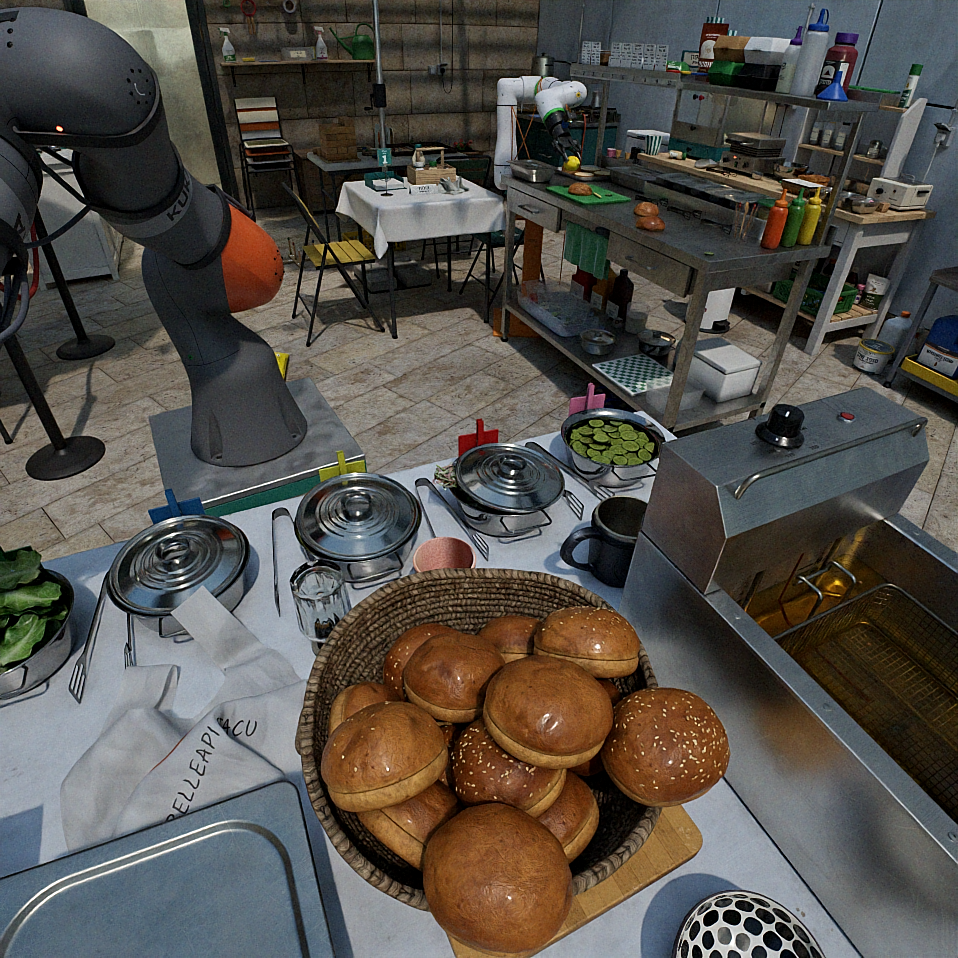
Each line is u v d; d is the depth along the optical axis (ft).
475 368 10.378
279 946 1.381
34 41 1.761
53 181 12.236
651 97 15.936
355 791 1.387
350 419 8.981
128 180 2.265
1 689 2.138
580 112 16.671
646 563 2.162
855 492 1.955
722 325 11.697
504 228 10.505
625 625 1.830
